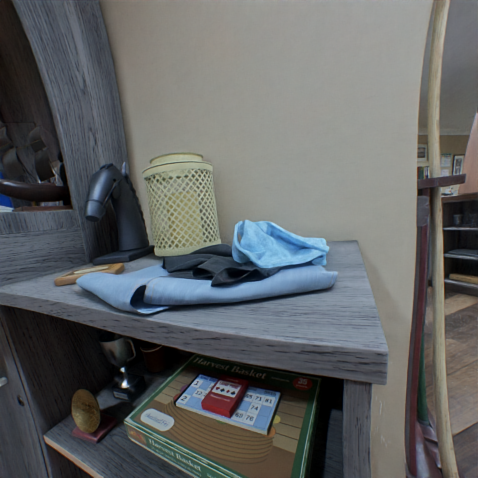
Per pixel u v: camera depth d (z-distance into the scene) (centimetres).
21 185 53.1
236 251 30.8
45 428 48.4
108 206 64.4
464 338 142.3
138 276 33.4
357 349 12.6
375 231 46.2
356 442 15.2
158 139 64.5
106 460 40.9
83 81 57.0
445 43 225.3
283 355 14.8
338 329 14.8
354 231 48.0
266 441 36.3
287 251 34.6
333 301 19.3
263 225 35.3
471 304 183.4
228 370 56.5
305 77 45.1
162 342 19.8
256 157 53.6
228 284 21.6
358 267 28.0
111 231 65.3
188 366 59.6
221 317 18.9
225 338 16.6
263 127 51.3
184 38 54.4
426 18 36.5
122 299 20.3
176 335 18.8
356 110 42.7
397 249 45.0
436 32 42.4
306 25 43.1
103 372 60.9
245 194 56.9
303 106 46.7
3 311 42.5
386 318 48.7
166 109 61.2
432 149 45.6
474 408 97.6
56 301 27.9
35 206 55.1
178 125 60.6
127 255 52.4
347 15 40.2
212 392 45.7
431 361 125.7
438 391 54.8
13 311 43.8
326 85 43.9
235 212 59.1
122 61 64.1
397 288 46.5
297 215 52.6
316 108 45.7
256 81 49.5
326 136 46.2
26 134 90.9
